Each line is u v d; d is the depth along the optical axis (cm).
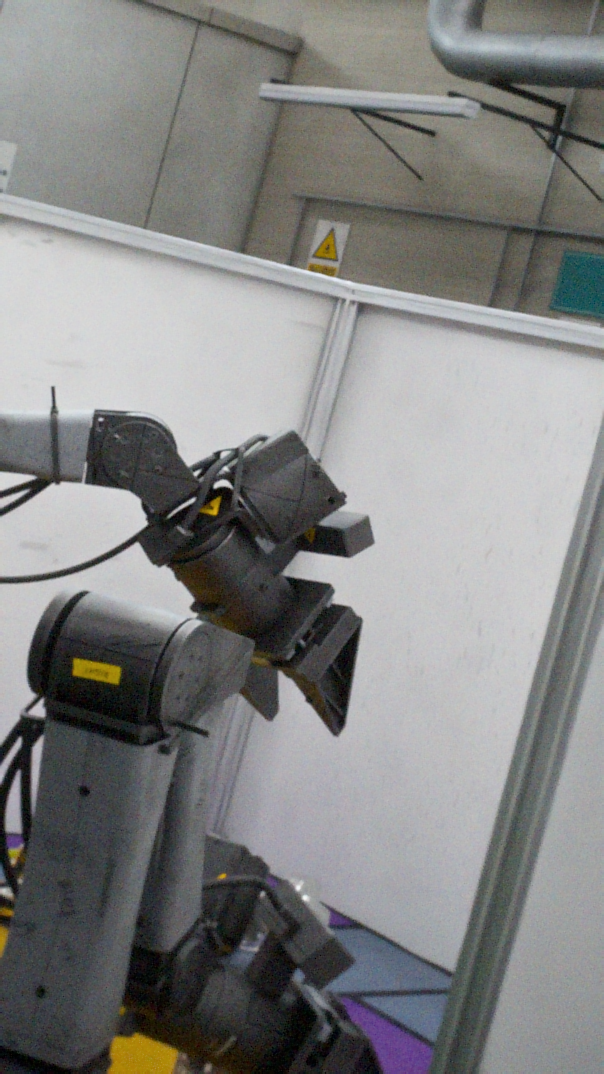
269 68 964.0
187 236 951.6
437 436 225.3
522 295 832.0
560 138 827.6
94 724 113.7
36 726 115.5
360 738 225.3
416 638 221.7
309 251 936.0
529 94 818.7
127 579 228.1
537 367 216.2
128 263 221.3
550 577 209.5
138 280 222.6
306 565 237.7
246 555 146.9
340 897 222.7
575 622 76.1
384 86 919.3
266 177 969.4
